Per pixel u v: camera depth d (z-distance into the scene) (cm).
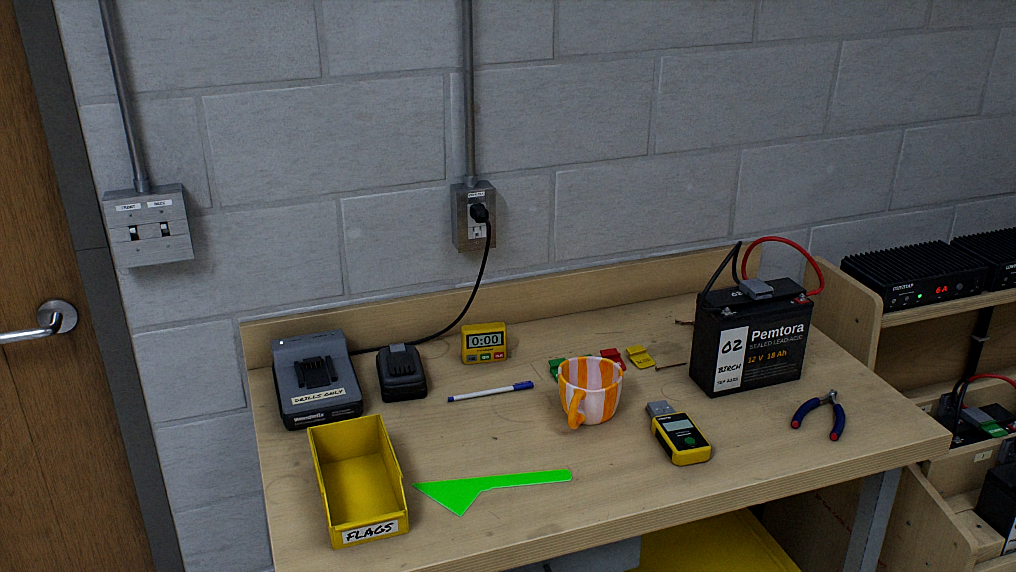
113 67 128.3
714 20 159.4
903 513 165.9
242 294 152.8
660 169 169.7
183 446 162.1
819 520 192.3
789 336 148.1
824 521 190.6
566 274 170.5
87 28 126.9
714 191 176.2
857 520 155.6
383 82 144.5
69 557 177.2
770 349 148.0
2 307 151.0
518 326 170.5
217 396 159.9
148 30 129.6
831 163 182.8
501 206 161.9
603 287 174.5
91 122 132.6
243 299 153.3
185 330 152.3
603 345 164.2
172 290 148.3
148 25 129.3
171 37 131.1
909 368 207.1
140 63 131.2
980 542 155.6
